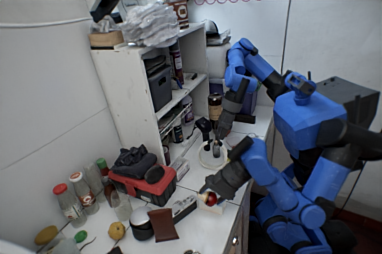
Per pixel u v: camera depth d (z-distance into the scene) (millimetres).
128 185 927
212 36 1384
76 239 858
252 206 1984
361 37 1185
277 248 1496
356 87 855
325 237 1381
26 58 711
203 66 1341
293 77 846
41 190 815
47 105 784
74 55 844
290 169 1185
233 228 833
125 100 948
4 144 699
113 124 1076
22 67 706
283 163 1795
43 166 806
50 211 860
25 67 712
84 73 893
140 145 976
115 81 915
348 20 1172
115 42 847
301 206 714
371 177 1538
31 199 793
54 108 807
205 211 907
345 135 675
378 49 1188
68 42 816
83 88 900
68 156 888
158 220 738
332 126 725
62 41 797
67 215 863
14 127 711
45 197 833
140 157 932
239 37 1445
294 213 717
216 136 1261
